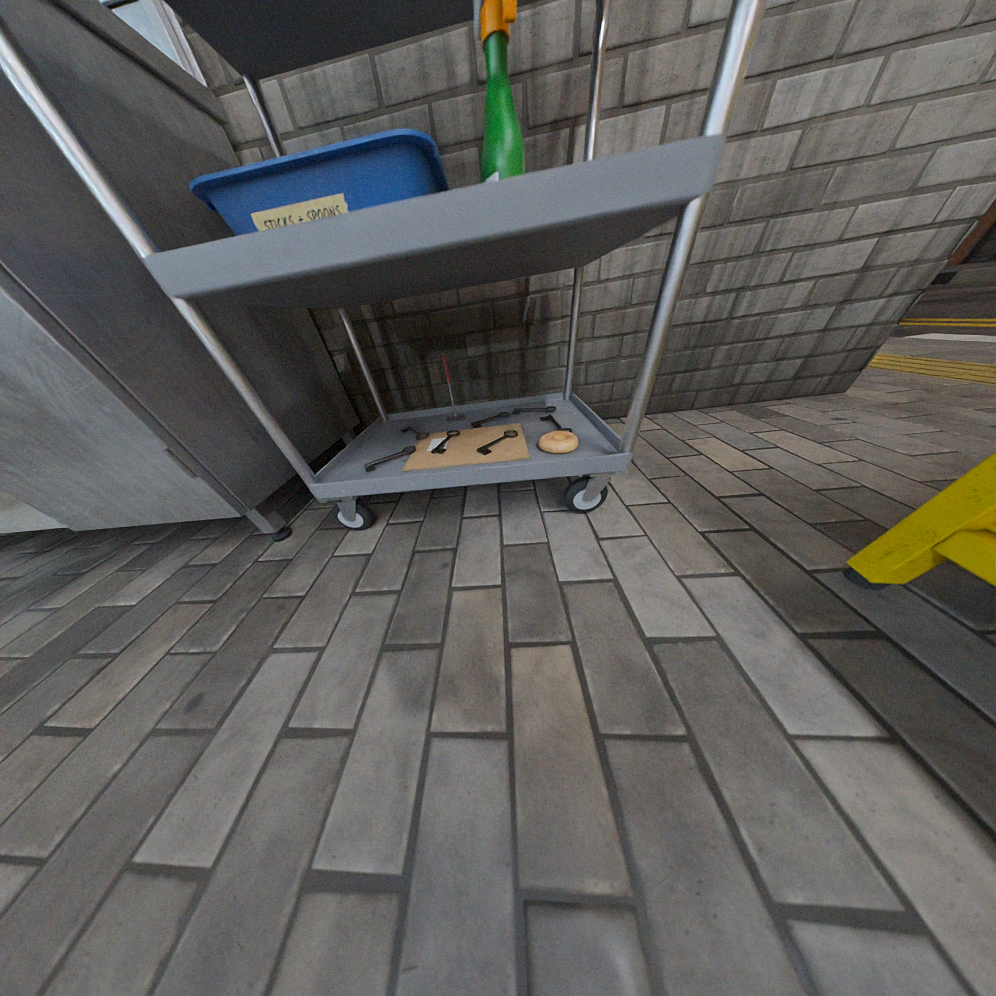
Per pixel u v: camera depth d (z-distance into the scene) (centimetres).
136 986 20.0
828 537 44.9
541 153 58.9
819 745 25.5
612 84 53.0
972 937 17.6
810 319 78.0
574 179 24.6
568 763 26.7
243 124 57.1
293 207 33.2
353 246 28.0
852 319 77.9
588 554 48.2
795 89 52.9
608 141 57.6
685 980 17.7
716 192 62.1
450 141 58.1
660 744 27.0
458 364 88.2
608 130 56.6
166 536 73.4
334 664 38.0
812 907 19.2
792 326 79.2
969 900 18.6
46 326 30.9
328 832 25.1
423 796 26.3
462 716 31.0
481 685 33.3
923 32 48.7
